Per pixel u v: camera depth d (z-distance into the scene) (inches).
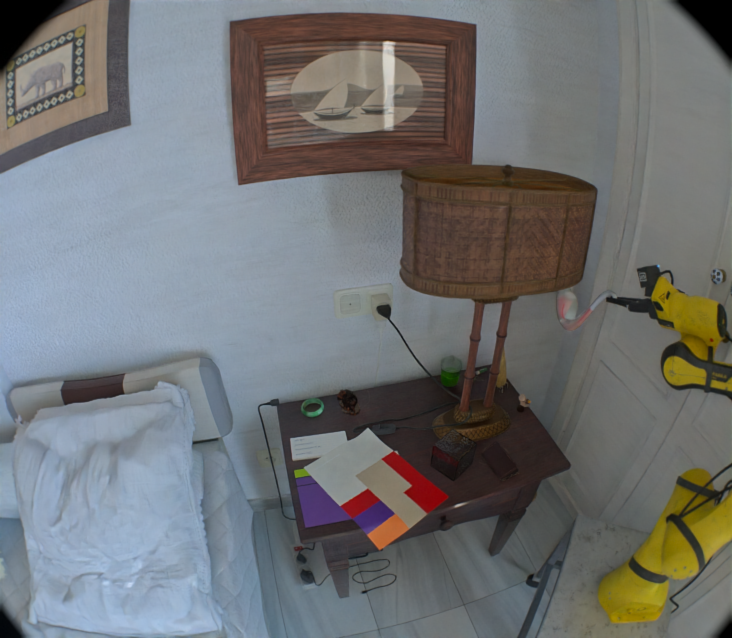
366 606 47.53
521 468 39.61
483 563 52.24
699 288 31.18
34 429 29.88
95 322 38.03
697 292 31.55
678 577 18.86
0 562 24.13
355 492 37.97
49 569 22.99
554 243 29.81
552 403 61.85
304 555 52.74
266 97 31.12
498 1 29.77
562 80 36.12
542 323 54.72
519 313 52.58
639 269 32.26
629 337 43.14
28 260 31.64
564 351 57.23
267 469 56.25
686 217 30.93
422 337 50.50
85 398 37.47
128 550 25.35
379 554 54.54
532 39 32.82
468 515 40.98
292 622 45.10
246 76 29.03
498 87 35.63
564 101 37.67
